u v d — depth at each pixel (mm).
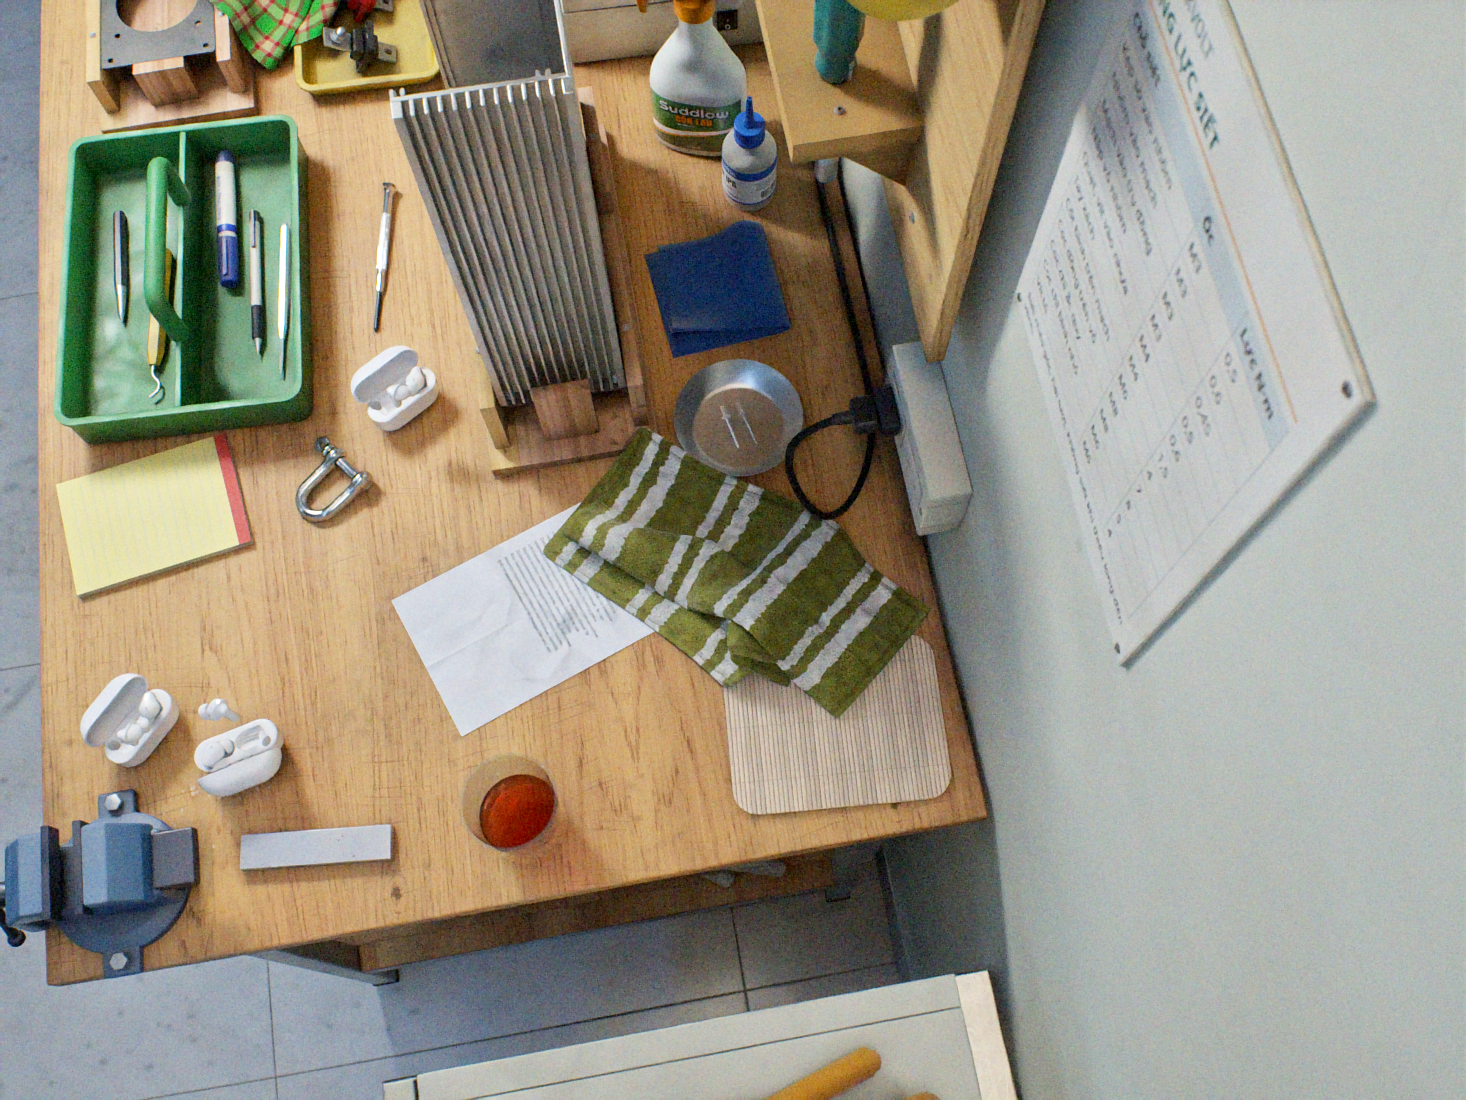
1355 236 419
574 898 1690
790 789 1079
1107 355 644
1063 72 649
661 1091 870
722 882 1689
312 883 1059
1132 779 724
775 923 1874
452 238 920
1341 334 431
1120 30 564
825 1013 886
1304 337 455
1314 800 513
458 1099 868
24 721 1965
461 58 1101
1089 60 614
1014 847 1031
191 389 1170
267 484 1169
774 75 826
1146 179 564
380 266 1231
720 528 1142
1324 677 489
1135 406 619
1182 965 694
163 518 1151
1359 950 495
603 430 1173
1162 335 575
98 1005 1837
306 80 1293
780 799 1076
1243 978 614
